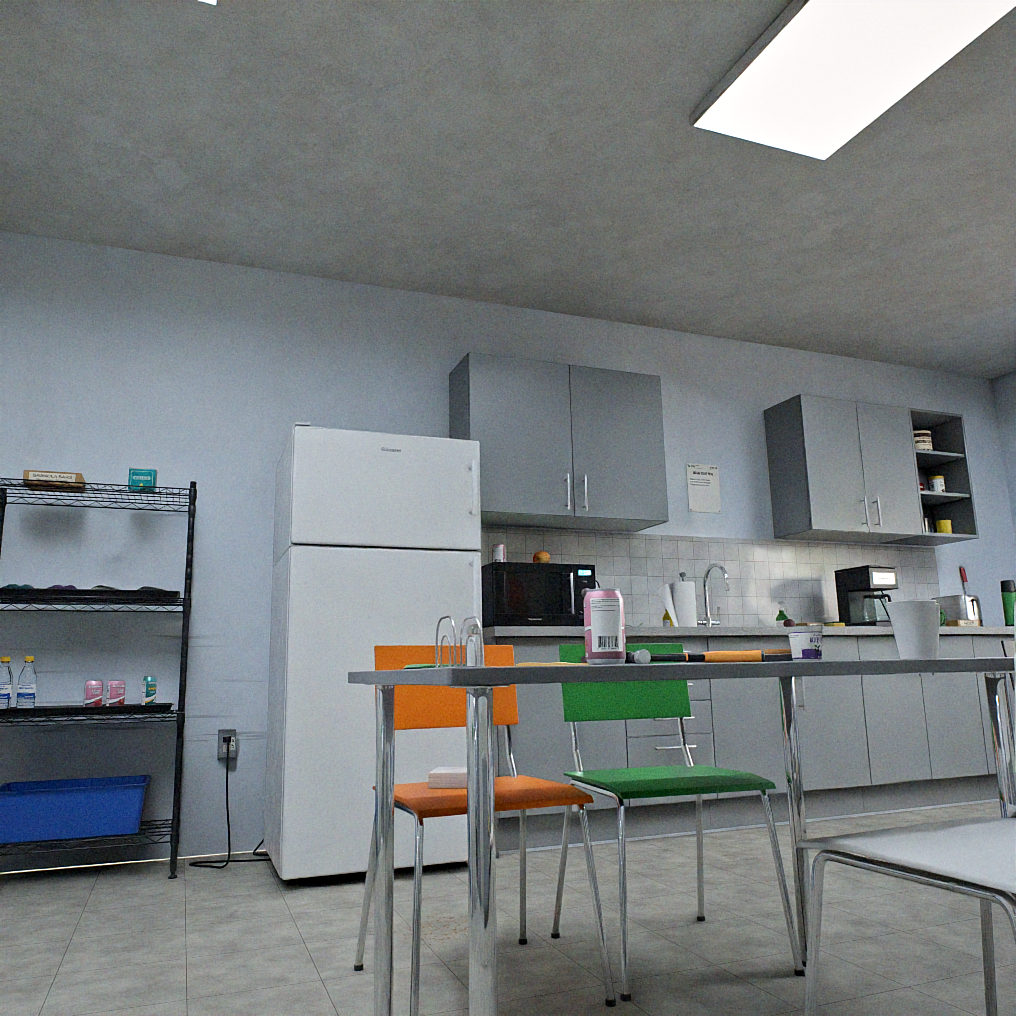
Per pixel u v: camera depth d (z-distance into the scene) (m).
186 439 3.689
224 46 2.556
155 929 2.406
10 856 3.162
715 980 1.929
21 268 3.571
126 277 3.725
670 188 3.368
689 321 4.664
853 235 3.761
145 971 2.059
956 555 5.266
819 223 3.654
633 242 3.789
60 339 3.575
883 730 4.065
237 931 2.376
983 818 1.475
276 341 3.921
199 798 3.438
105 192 3.311
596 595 1.329
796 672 1.340
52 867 3.205
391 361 4.114
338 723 2.963
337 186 3.308
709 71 2.708
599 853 3.309
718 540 4.612
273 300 3.953
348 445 3.169
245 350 3.859
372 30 2.506
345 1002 1.843
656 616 4.378
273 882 2.939
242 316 3.884
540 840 3.401
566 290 4.255
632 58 2.644
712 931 2.292
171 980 1.995
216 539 3.656
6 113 2.833
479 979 1.121
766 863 3.076
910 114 2.936
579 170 3.235
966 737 4.251
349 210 3.481
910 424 4.872
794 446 4.627
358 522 3.127
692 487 4.621
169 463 3.643
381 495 3.179
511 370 3.972
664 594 4.075
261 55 2.597
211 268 3.873
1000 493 5.520
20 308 3.540
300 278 4.023
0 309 3.511
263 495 3.765
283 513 3.333
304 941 2.276
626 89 2.786
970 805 4.218
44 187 3.266
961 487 5.015
